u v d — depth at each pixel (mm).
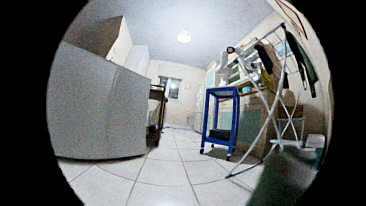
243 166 612
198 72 3628
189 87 3440
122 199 150
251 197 73
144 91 774
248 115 1062
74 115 202
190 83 3478
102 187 139
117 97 531
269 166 74
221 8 968
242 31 1413
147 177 404
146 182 352
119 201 128
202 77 3647
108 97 461
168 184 387
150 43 2231
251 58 1294
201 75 3647
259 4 494
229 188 350
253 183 334
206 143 1504
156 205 199
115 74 503
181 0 880
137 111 698
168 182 407
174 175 500
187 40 1778
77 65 190
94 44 1397
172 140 1473
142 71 2632
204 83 2633
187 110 3326
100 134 375
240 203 199
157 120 3009
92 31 817
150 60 3159
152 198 239
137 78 700
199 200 272
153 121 2968
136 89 695
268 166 76
